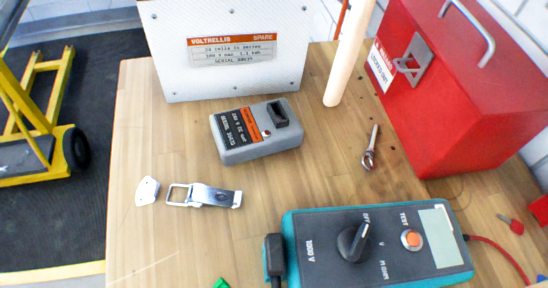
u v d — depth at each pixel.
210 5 0.328
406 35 0.392
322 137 0.430
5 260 1.019
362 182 0.392
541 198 0.363
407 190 0.391
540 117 0.311
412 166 0.410
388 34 0.435
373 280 0.282
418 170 0.397
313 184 0.384
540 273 0.335
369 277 0.283
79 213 1.170
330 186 0.385
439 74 0.337
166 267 0.311
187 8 0.325
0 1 0.946
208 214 0.349
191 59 0.384
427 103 0.365
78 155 1.222
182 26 0.343
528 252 0.351
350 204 0.372
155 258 0.315
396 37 0.416
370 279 0.282
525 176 0.421
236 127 0.384
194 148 0.400
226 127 0.382
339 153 0.416
